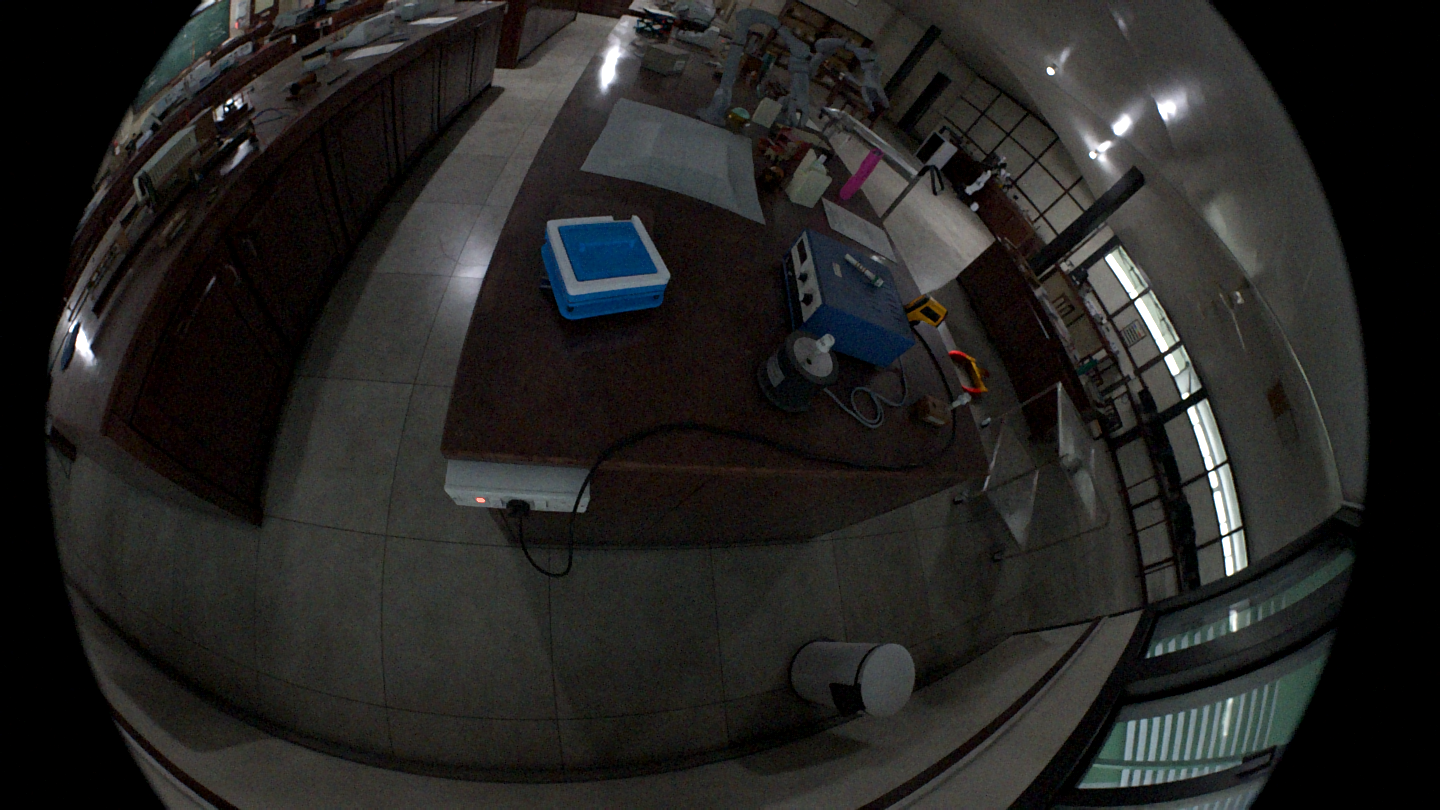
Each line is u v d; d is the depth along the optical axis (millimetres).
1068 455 1452
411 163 1606
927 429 875
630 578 1327
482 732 903
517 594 1158
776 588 1511
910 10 4415
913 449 822
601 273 581
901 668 1072
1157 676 478
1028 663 1213
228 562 670
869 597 1650
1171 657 501
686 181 922
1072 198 4888
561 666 1108
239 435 692
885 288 858
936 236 4288
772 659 1374
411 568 1042
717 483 727
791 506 981
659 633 1277
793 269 860
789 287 865
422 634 968
